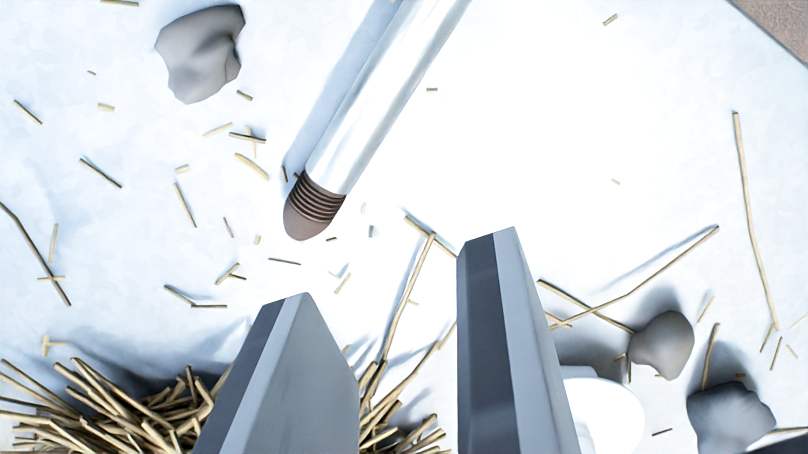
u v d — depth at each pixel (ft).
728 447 1.109
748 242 1.024
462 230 0.985
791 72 0.891
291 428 0.272
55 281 0.978
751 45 0.870
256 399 0.258
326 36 0.840
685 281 1.052
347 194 0.887
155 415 1.015
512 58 0.867
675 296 1.065
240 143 0.902
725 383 1.142
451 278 1.023
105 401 1.013
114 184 0.911
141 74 0.848
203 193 0.934
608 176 0.955
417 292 1.032
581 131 0.920
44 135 0.878
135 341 1.052
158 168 0.912
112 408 1.015
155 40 0.828
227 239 0.971
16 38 0.812
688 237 1.013
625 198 0.974
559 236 0.999
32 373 1.075
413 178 0.941
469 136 0.916
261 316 0.328
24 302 1.006
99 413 1.096
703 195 0.979
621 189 0.966
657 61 0.877
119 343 1.052
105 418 1.054
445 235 0.987
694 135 0.931
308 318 0.329
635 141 0.931
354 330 1.061
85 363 1.010
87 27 0.813
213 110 0.878
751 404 1.068
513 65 0.871
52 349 1.053
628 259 1.025
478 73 0.874
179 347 1.061
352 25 0.836
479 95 0.889
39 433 1.001
